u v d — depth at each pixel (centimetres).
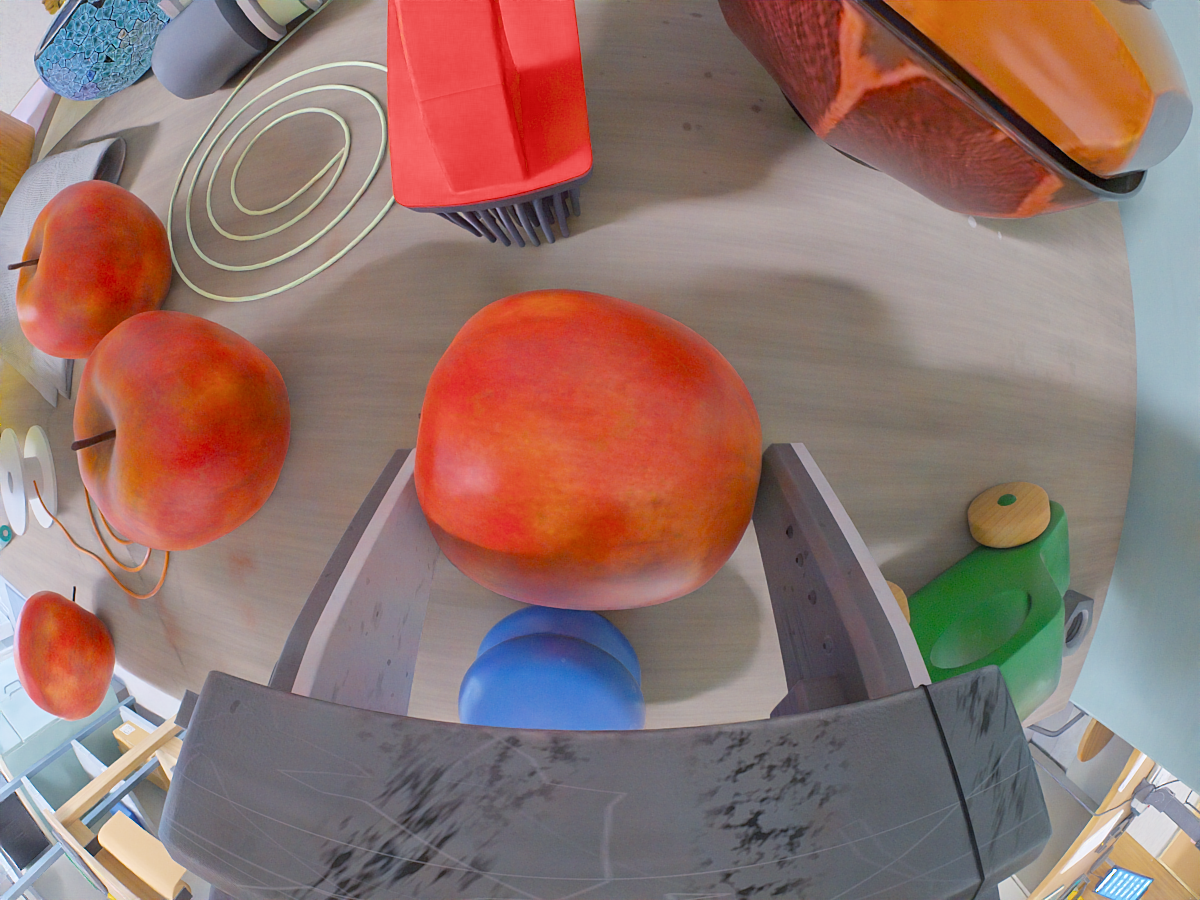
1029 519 10.5
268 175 12.3
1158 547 11.6
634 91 12.2
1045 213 6.6
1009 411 13.3
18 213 8.9
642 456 6.6
